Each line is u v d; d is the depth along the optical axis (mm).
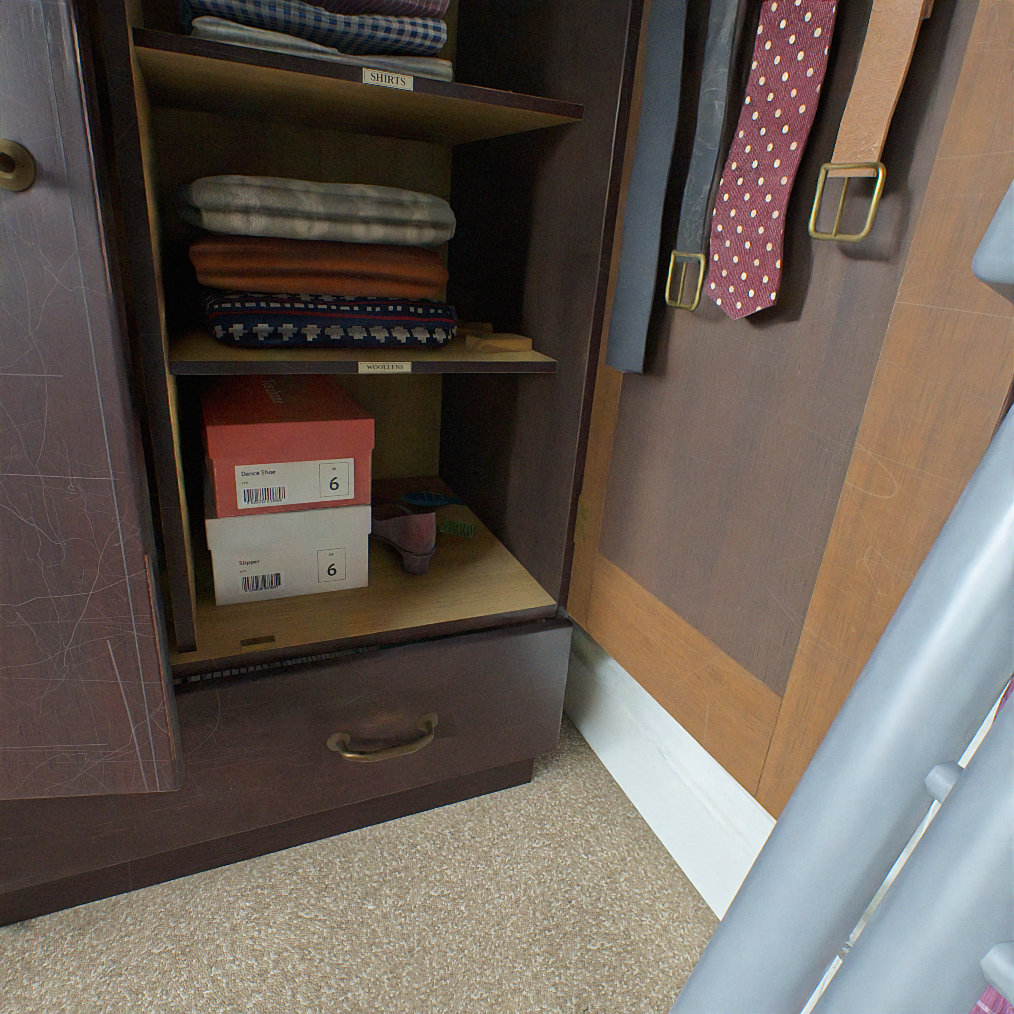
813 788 103
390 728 793
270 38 602
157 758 535
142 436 1023
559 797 968
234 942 741
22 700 499
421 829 898
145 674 506
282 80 627
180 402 906
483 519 1058
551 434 827
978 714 92
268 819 772
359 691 756
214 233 962
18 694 496
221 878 810
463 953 750
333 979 714
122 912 762
